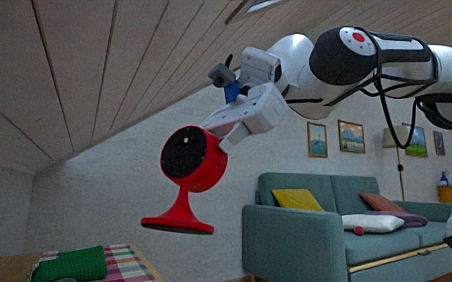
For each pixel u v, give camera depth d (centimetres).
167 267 172.9
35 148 95.1
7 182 96.0
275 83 41.0
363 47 36.4
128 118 154.7
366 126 326.5
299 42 47.9
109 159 165.1
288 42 47.5
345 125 300.9
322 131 277.4
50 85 52.9
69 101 68.3
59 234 145.4
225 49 123.5
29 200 139.7
